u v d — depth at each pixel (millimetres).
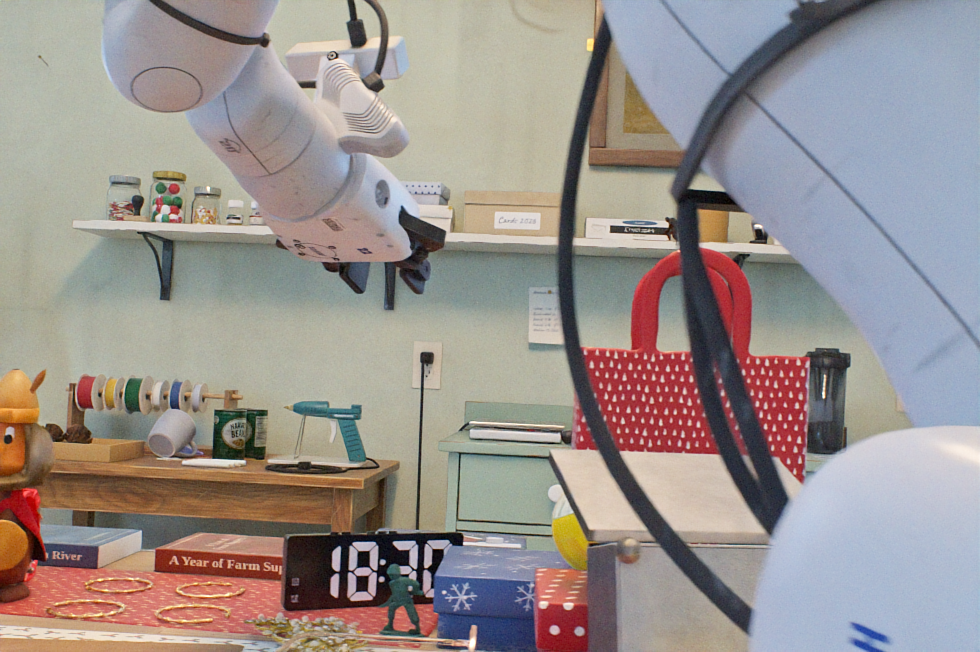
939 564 176
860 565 189
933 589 176
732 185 296
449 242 2510
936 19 252
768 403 1000
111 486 2271
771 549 219
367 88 758
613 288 2653
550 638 662
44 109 2784
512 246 2532
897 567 182
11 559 890
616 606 592
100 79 2775
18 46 2796
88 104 2775
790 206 281
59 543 1058
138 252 2750
